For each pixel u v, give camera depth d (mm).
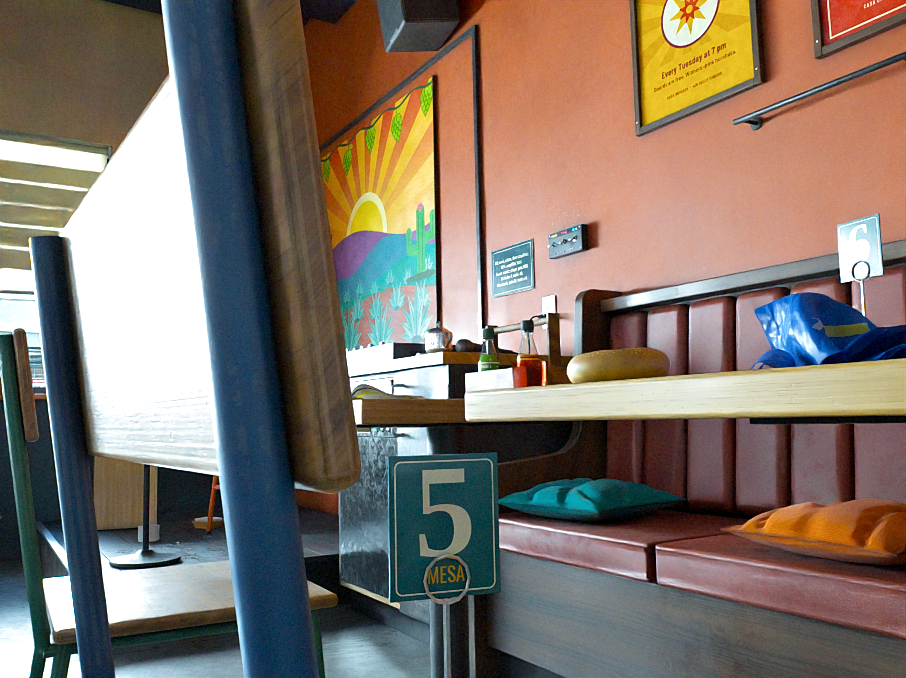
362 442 2850
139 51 4834
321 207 214
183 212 279
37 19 4542
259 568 207
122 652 2477
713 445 2062
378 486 2728
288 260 210
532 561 1982
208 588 1236
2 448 4248
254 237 214
